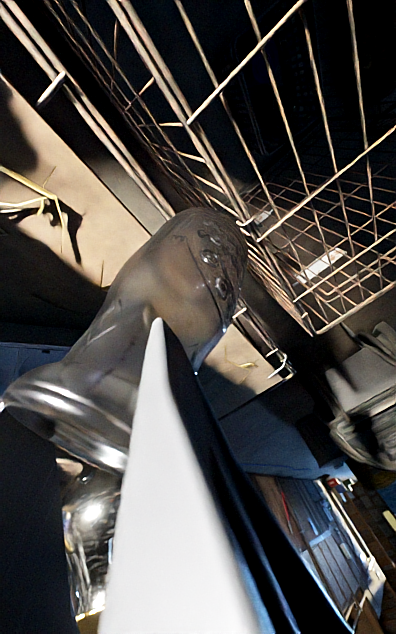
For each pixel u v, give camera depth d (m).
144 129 0.768
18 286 0.215
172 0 0.615
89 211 0.192
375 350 1.544
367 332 2.139
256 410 2.600
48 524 0.074
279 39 0.702
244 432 2.952
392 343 1.845
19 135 0.152
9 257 0.197
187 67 0.703
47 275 0.216
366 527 10.163
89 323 0.263
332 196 1.137
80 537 0.302
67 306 0.242
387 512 12.562
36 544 0.070
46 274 0.215
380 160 1.086
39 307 0.234
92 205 0.189
